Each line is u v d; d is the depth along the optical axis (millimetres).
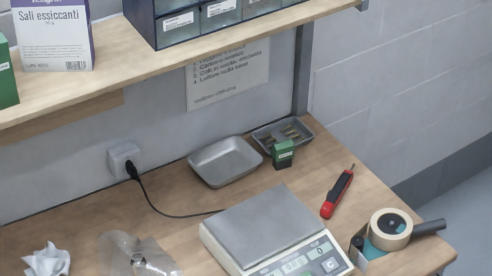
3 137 1535
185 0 1576
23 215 1883
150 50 1594
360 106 2483
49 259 1710
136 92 1884
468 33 2632
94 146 1898
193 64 1935
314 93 2315
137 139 1968
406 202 3020
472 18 2599
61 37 1481
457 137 2978
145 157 2017
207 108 2050
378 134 2630
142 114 1933
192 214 1914
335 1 1758
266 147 2130
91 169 1933
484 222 3024
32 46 1490
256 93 2125
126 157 1908
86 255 1795
